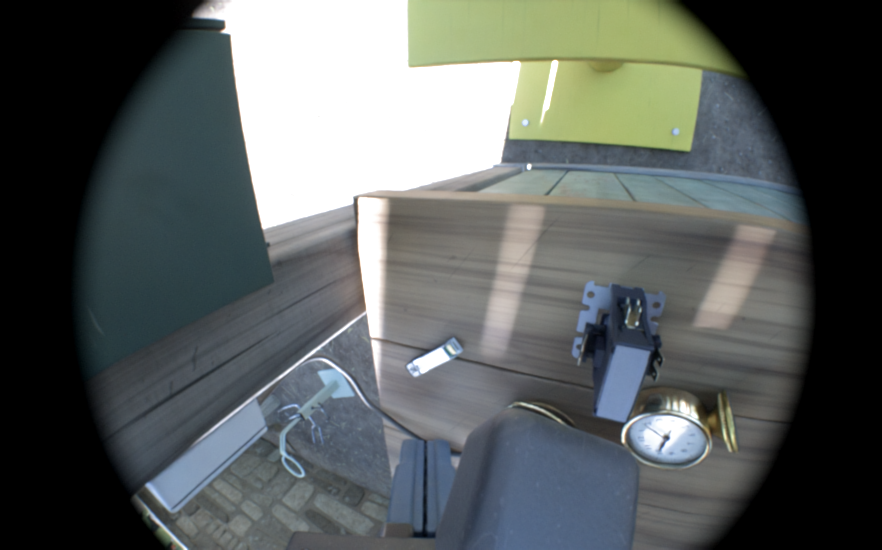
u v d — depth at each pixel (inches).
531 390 10.52
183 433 6.61
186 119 4.53
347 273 11.37
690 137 32.26
